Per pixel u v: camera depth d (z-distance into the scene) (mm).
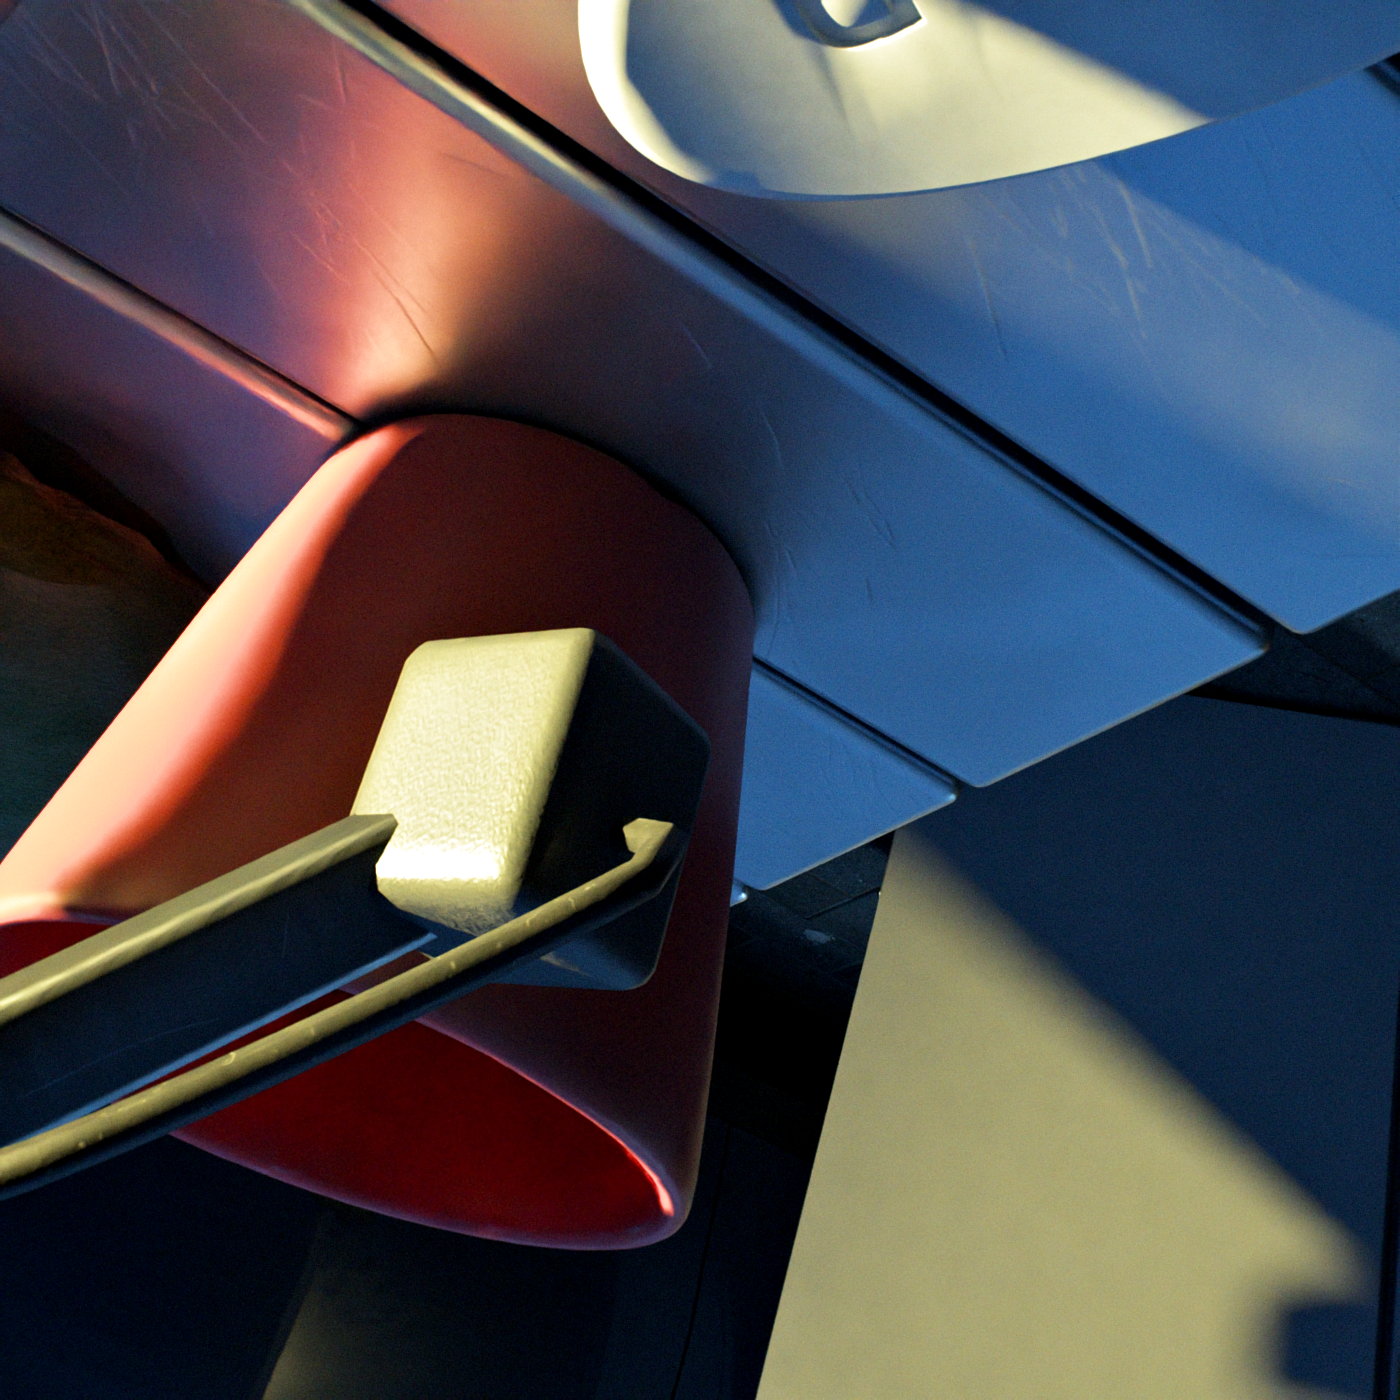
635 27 153
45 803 343
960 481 238
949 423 232
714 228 213
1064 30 148
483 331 241
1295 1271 1177
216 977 137
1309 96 175
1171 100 150
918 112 157
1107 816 1397
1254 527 229
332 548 236
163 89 220
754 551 265
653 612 242
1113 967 1322
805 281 216
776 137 161
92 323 265
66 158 236
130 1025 134
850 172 163
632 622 239
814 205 205
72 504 294
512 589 230
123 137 229
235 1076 120
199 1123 274
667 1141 216
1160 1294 1181
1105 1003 1306
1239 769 1404
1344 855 1348
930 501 244
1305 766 1397
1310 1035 1270
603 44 155
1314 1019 1276
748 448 245
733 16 152
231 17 207
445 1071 286
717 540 262
